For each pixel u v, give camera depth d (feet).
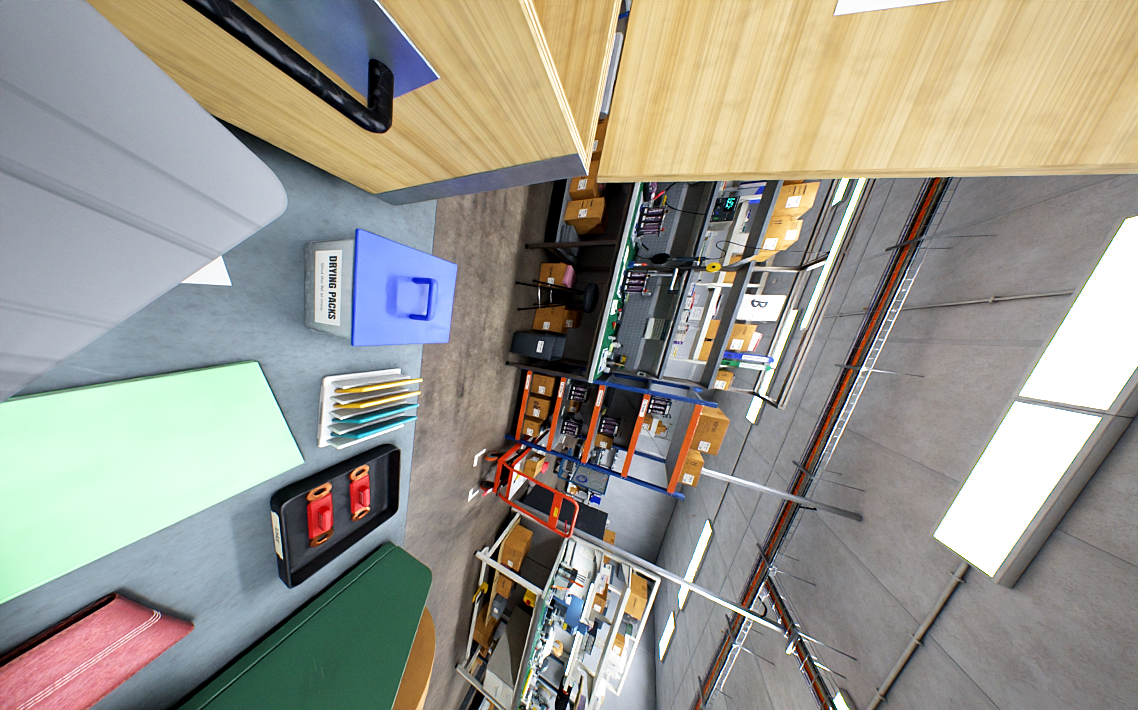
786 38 0.450
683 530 17.346
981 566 3.855
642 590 7.738
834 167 0.465
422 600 1.073
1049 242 4.177
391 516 1.220
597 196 6.393
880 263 7.365
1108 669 2.841
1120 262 3.390
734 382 15.625
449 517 6.297
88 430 0.500
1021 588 3.540
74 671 0.551
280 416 0.774
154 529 0.608
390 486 1.242
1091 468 3.243
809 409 8.593
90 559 0.539
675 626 14.268
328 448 0.957
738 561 10.201
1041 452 3.599
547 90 0.362
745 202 6.552
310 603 1.019
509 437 8.021
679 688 12.062
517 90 0.367
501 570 7.766
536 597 7.294
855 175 0.472
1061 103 0.392
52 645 0.519
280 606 0.943
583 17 0.492
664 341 7.402
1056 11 0.378
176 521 0.636
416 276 0.775
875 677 4.868
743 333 5.749
